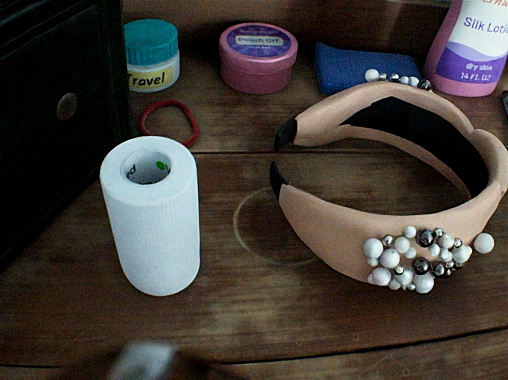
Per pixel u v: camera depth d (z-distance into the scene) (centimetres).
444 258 24.6
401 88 32.7
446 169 34.6
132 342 22.0
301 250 28.3
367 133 36.4
